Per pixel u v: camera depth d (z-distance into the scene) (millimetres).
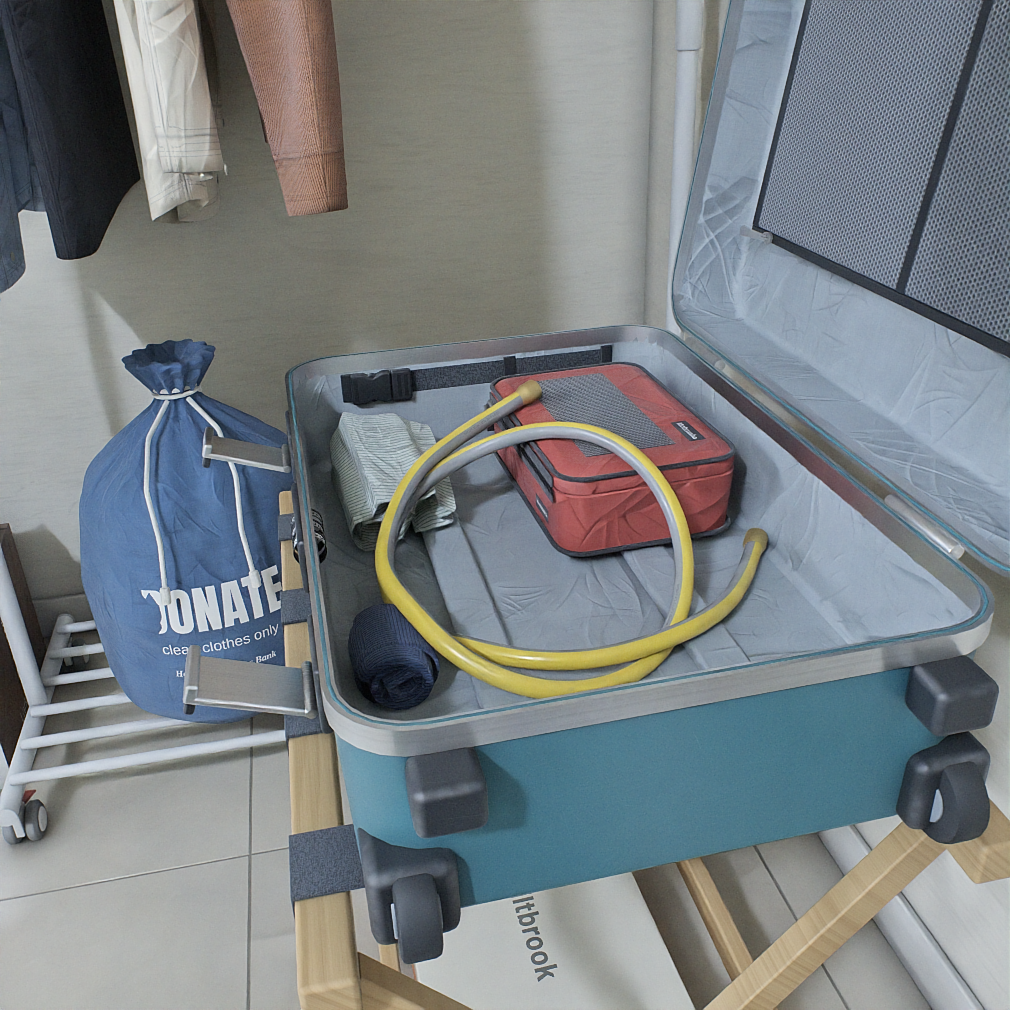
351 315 1541
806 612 732
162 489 1161
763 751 541
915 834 654
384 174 1458
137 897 1182
